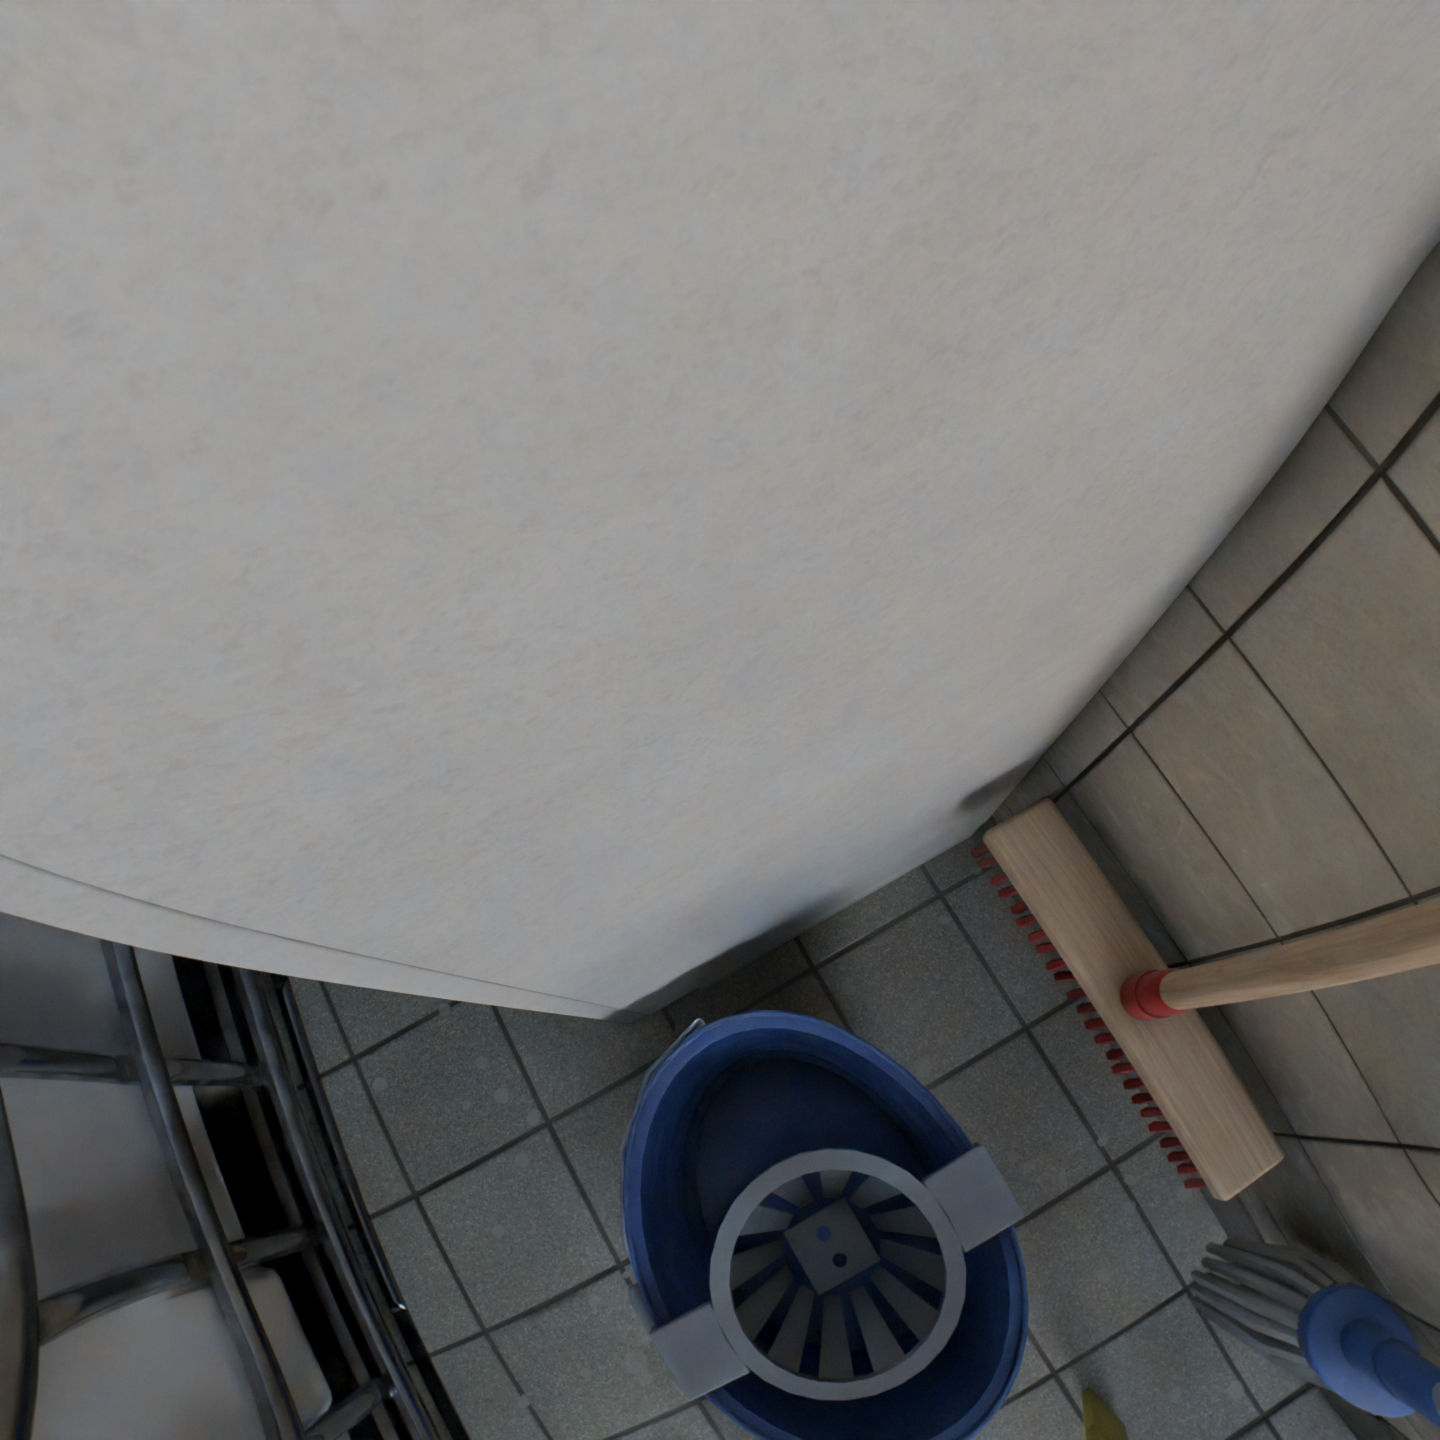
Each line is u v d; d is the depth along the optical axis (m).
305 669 0.165
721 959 0.852
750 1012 0.773
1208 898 0.634
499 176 0.104
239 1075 0.866
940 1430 0.681
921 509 0.238
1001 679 0.449
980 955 1.028
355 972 0.338
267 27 0.075
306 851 0.227
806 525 0.214
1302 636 0.422
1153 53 0.132
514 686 0.209
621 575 0.191
